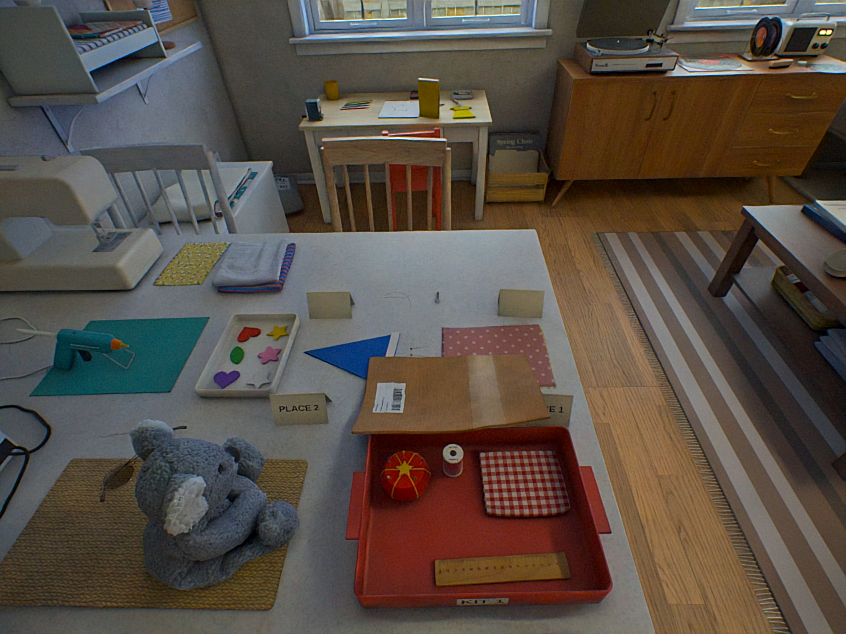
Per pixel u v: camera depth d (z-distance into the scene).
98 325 0.916
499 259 1.046
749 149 2.363
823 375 1.495
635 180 2.913
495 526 0.589
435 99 2.180
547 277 0.988
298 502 0.623
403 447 0.677
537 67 2.527
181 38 2.191
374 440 0.661
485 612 0.519
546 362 0.802
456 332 0.867
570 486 0.625
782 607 1.126
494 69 2.539
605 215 2.595
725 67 2.171
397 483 0.597
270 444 0.696
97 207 0.914
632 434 1.514
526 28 2.422
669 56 2.090
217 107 2.535
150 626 0.520
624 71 2.139
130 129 1.829
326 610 0.526
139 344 0.870
